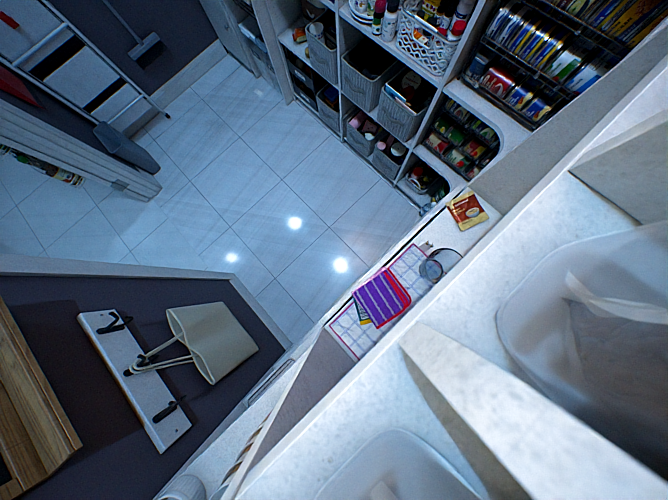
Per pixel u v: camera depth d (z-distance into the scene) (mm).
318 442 122
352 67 1079
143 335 702
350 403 124
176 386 662
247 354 984
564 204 132
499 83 711
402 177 1590
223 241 1724
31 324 503
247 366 993
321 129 1817
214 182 1820
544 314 123
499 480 112
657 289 120
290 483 120
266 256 1672
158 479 475
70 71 1421
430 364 84
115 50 1544
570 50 560
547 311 123
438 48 735
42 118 1204
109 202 1877
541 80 635
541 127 391
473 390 62
